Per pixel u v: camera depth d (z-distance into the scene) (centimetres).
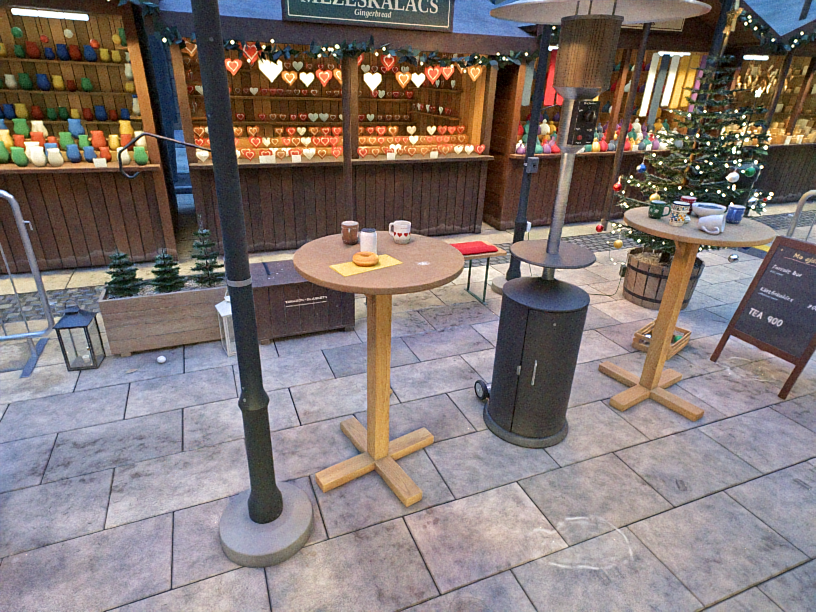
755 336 326.4
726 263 543.9
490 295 444.8
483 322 395.4
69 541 203.2
